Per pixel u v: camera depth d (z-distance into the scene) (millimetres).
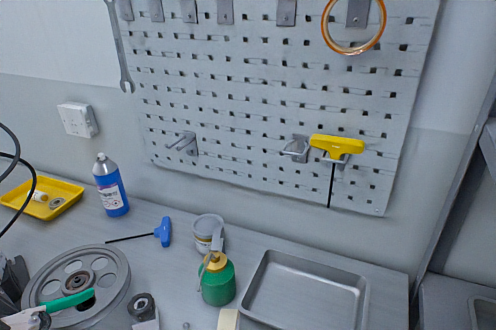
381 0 430
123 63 666
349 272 679
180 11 607
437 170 584
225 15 571
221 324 547
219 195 848
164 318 646
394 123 553
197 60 646
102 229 873
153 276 735
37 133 1046
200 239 750
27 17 801
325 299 669
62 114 878
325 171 657
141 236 832
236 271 739
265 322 592
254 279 683
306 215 763
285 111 624
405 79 511
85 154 997
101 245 722
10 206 925
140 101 764
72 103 882
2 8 821
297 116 619
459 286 651
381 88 532
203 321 638
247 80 646
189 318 645
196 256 781
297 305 659
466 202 579
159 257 782
